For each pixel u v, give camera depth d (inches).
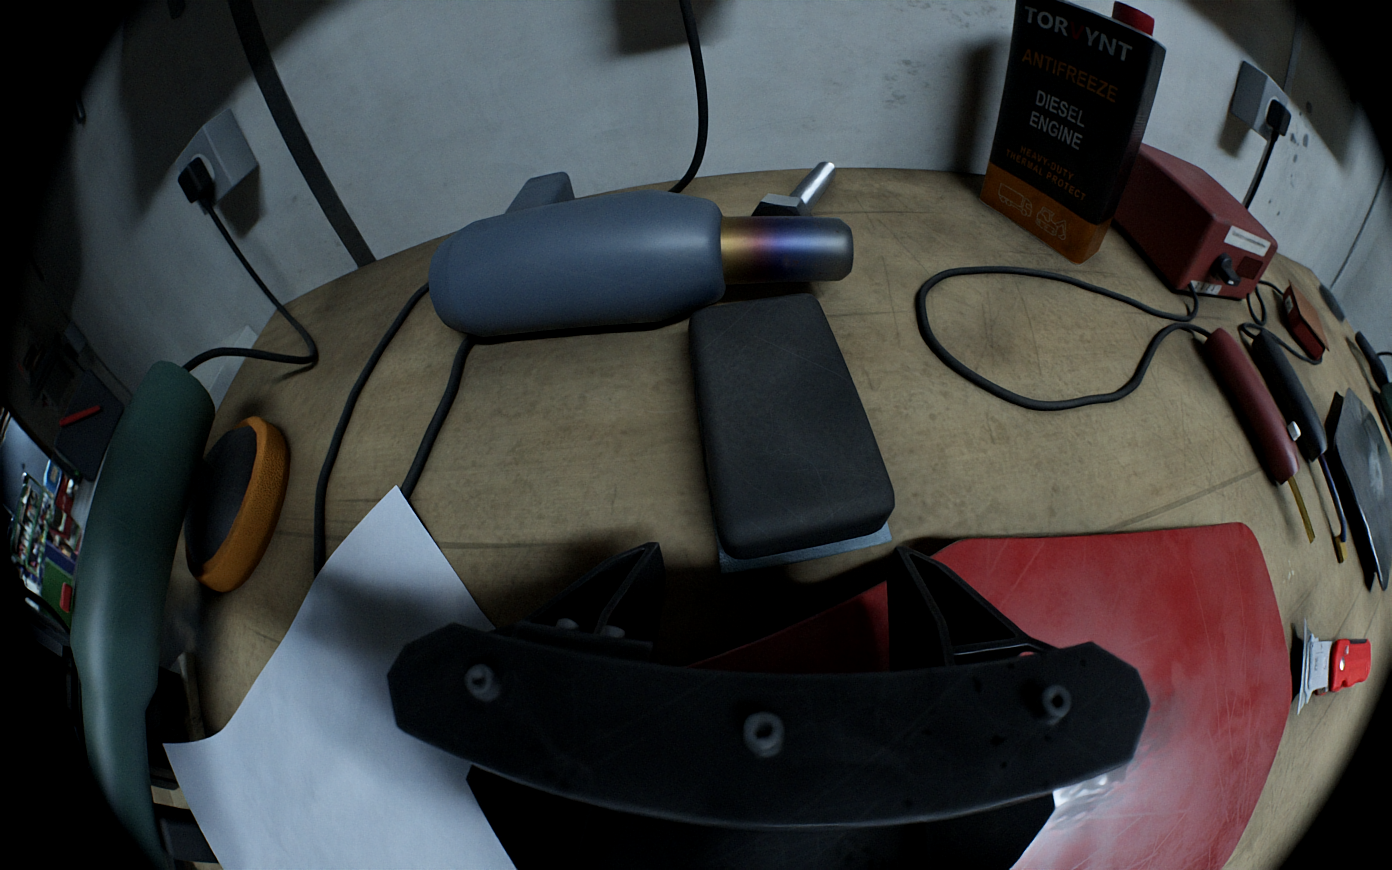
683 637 5.99
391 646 5.95
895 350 8.59
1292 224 9.14
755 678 1.98
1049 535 6.03
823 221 7.95
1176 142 9.53
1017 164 9.85
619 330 9.71
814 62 10.52
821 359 6.98
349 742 4.72
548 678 1.99
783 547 5.93
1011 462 6.89
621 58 10.20
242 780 3.49
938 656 2.81
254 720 4.58
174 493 4.77
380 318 11.80
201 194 7.01
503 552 6.98
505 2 7.94
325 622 5.96
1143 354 7.86
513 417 8.64
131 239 7.21
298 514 7.77
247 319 15.24
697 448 7.78
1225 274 6.98
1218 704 2.73
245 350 7.91
